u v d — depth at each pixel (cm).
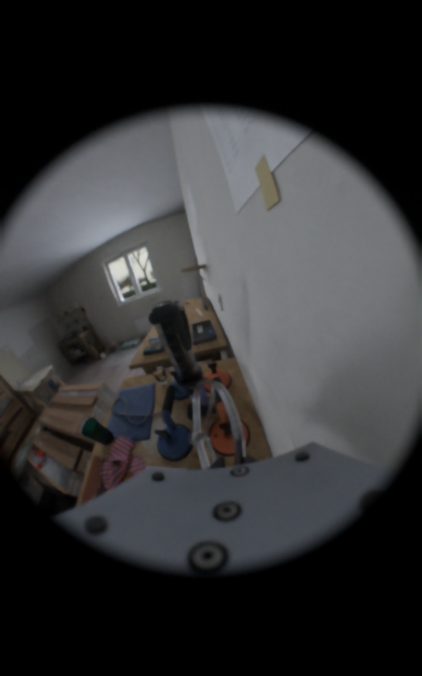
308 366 10.1
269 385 21.4
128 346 281.7
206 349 62.6
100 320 274.8
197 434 17.9
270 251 11.5
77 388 118.4
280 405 17.4
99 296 242.8
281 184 5.1
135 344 281.2
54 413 81.9
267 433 24.9
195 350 63.9
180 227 191.6
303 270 8.0
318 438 8.1
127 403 44.3
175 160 51.8
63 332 270.6
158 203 124.0
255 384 31.0
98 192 56.0
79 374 229.1
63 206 43.7
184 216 180.0
